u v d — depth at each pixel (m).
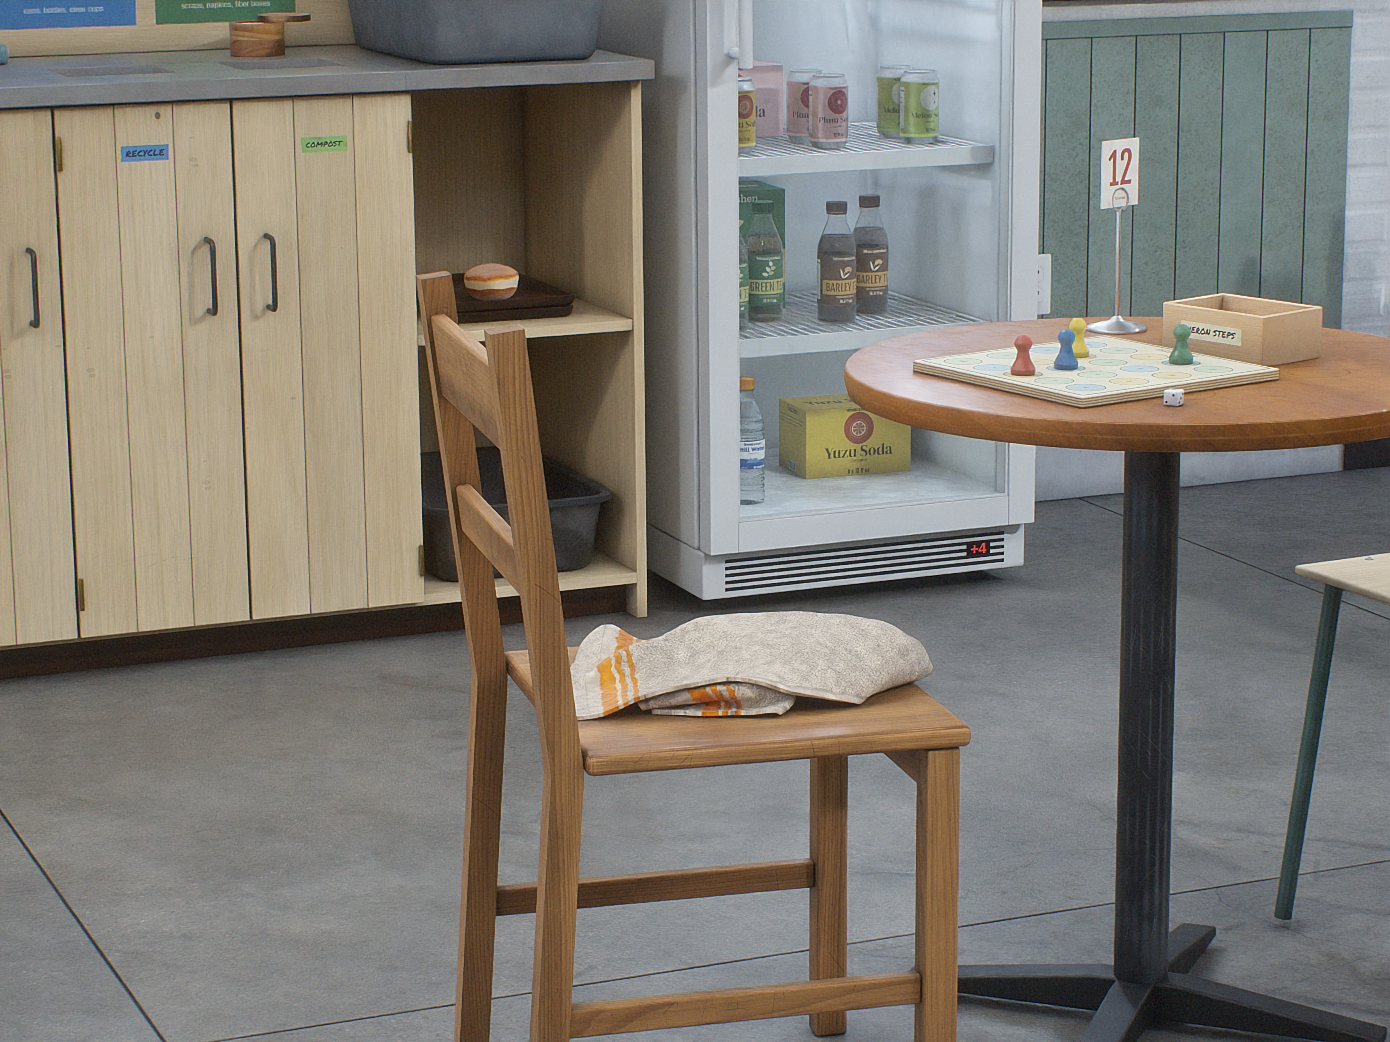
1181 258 6.354
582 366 5.603
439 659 5.223
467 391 3.208
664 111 5.418
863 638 3.299
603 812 4.437
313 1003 3.747
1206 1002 3.615
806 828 4.362
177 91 4.956
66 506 5.038
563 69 5.187
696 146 5.325
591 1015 3.170
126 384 5.038
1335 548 5.931
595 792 4.525
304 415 5.157
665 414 5.537
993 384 3.376
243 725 4.863
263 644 5.279
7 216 4.915
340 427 5.183
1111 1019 3.556
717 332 5.335
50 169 4.926
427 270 5.755
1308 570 3.850
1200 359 3.472
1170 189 6.315
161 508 5.096
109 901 4.096
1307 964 3.846
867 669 3.276
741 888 3.581
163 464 5.084
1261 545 5.959
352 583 5.243
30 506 5.016
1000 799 4.480
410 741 4.774
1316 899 4.069
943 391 3.368
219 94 4.982
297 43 5.576
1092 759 4.660
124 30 5.458
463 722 4.869
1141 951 3.625
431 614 5.382
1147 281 6.335
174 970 3.855
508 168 5.776
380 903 4.081
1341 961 3.855
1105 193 3.688
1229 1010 3.607
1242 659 5.185
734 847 4.286
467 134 5.734
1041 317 6.264
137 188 4.982
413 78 5.095
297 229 5.094
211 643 5.245
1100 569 5.786
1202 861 4.216
